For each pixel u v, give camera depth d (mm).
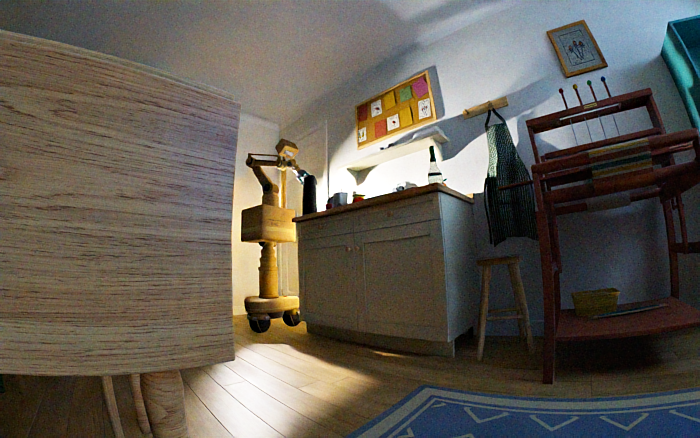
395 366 1246
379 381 1076
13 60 117
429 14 1905
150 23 1653
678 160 891
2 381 384
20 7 879
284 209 2344
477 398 803
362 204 1690
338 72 2650
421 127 2134
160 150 238
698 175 522
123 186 207
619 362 734
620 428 383
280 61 2416
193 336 232
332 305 1832
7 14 849
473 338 1566
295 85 2816
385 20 1986
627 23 1044
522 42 1591
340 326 1749
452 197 1533
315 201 2173
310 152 3100
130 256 204
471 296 1547
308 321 1972
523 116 1587
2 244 115
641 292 998
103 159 194
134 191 215
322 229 1986
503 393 806
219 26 1877
